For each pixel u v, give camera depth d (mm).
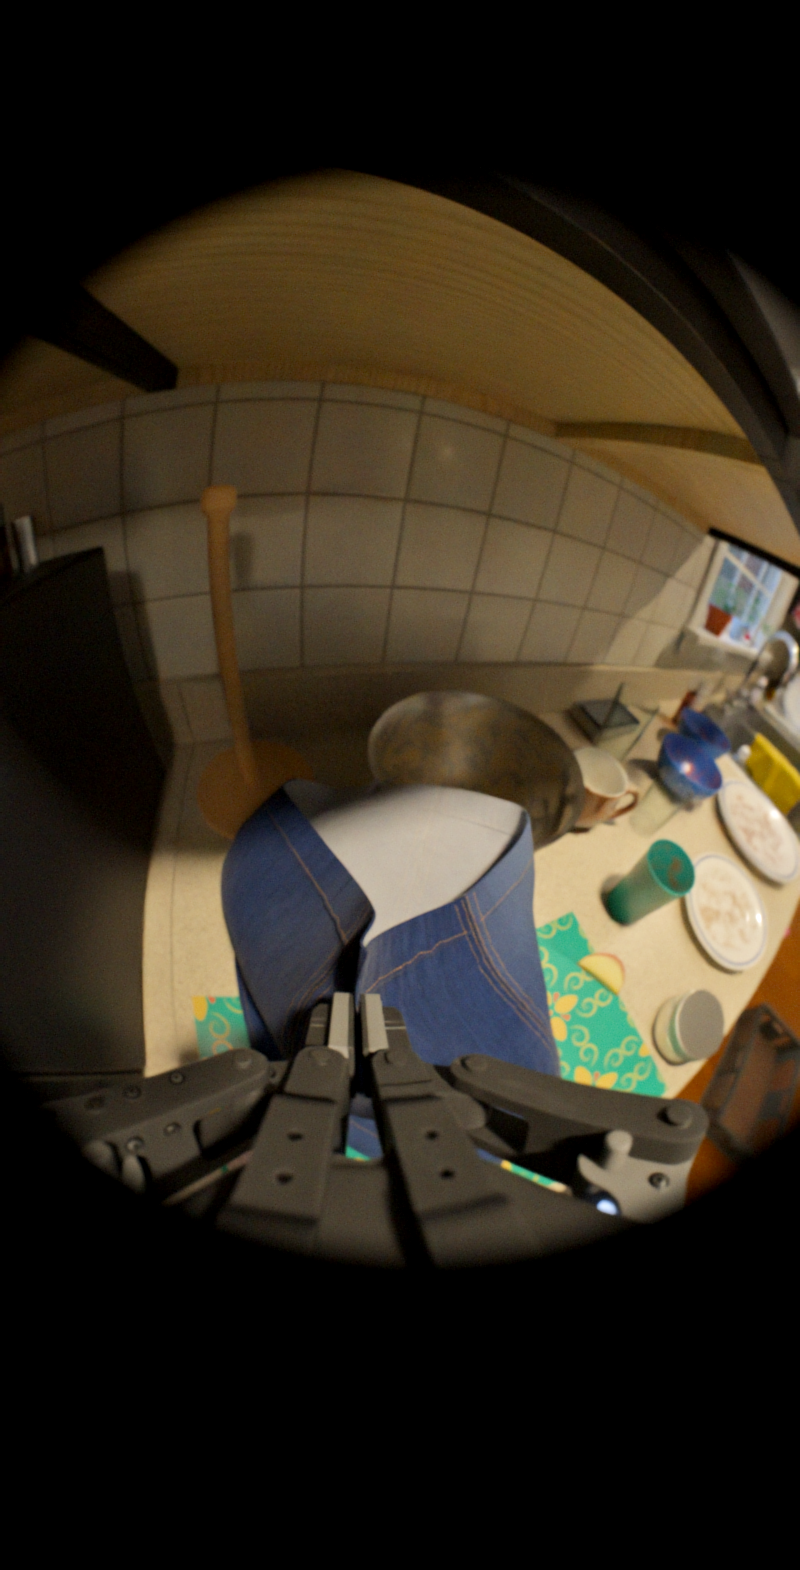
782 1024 458
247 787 364
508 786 431
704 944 250
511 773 435
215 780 362
